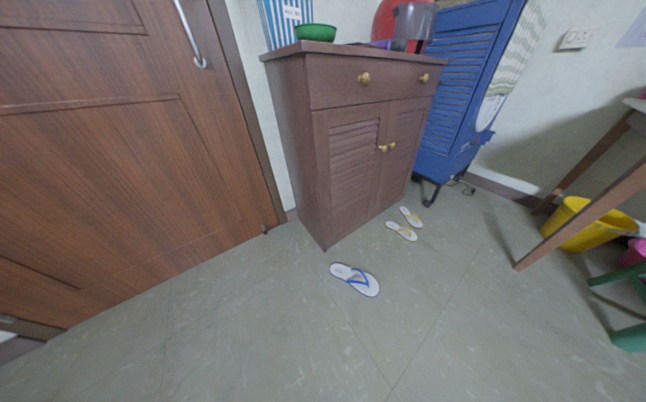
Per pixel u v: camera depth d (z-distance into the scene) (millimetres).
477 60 667
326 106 448
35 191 405
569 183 902
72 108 383
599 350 532
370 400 463
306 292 713
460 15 648
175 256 714
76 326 598
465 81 726
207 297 692
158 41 421
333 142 530
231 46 513
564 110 877
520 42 658
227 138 632
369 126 612
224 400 462
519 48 686
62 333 577
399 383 490
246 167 732
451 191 1319
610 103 757
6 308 463
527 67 927
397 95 610
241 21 501
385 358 537
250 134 678
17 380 480
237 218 822
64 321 567
